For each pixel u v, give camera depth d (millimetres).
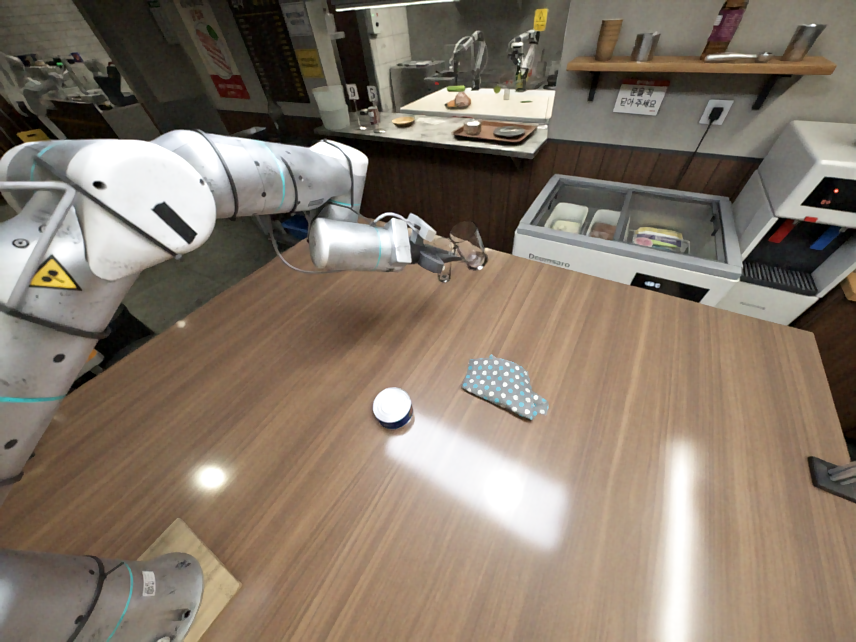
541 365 755
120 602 381
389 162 2141
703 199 1334
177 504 588
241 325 918
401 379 752
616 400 680
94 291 250
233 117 2586
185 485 611
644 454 598
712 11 1060
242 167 390
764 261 1189
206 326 925
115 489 613
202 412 723
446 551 513
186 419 713
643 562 487
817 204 922
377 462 619
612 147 1467
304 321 913
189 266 2769
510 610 458
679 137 1326
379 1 1549
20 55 4597
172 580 460
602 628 439
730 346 759
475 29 3792
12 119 4926
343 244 569
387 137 1753
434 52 4175
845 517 509
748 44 1071
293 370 791
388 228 637
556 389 707
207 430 690
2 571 296
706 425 629
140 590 409
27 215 228
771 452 586
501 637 440
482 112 2468
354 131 1871
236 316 947
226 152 376
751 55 985
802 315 1161
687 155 1354
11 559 308
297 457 636
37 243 210
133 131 4007
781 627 428
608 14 1182
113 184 238
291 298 991
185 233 290
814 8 961
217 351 853
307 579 498
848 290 1001
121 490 611
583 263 1220
